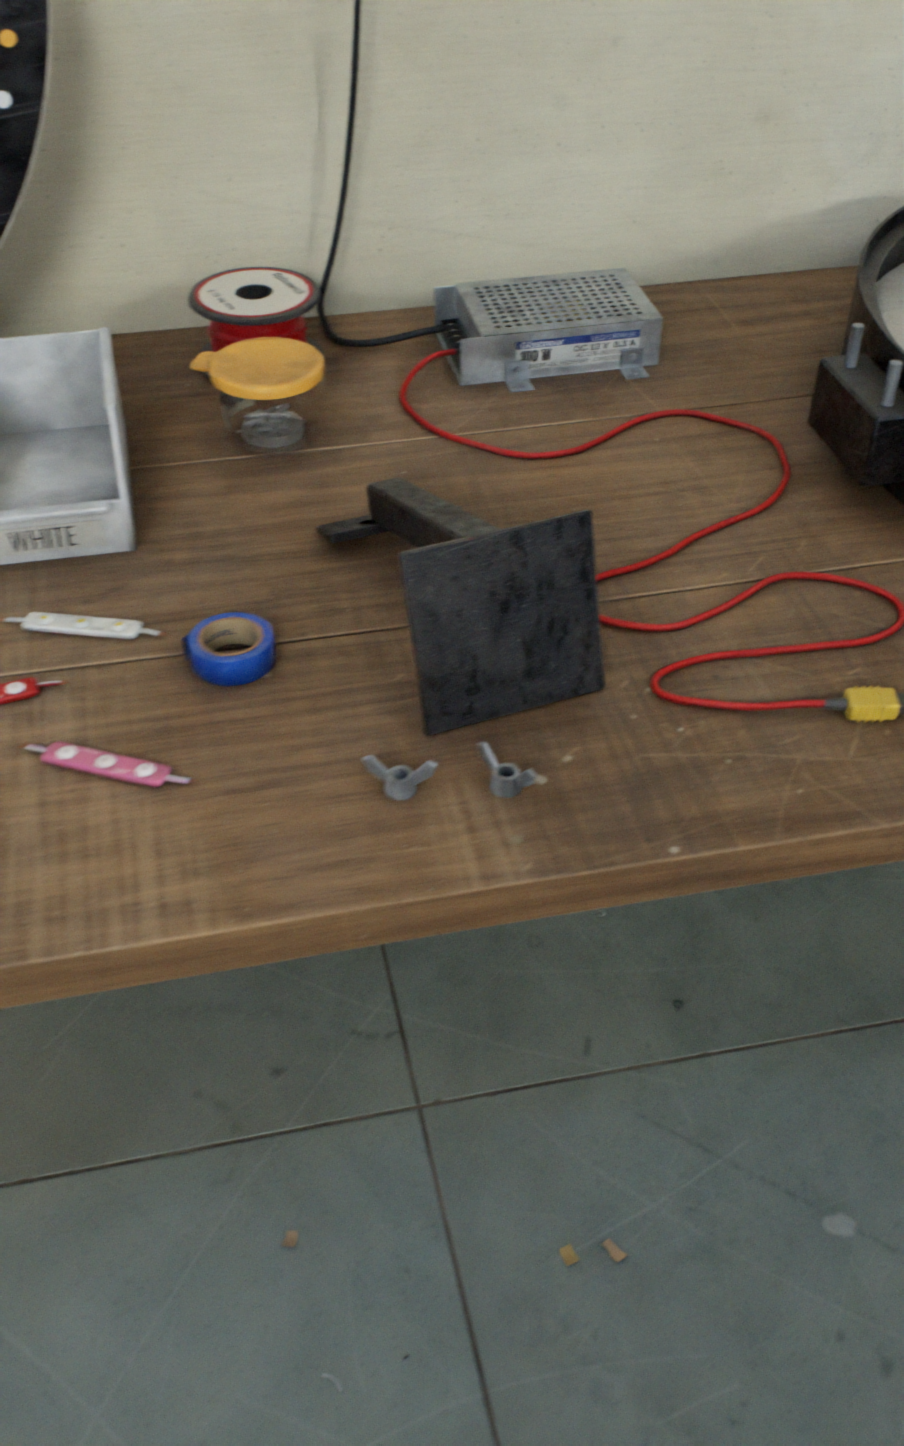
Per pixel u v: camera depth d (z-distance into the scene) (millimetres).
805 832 694
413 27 1051
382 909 660
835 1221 1081
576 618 755
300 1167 1118
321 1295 1037
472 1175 1111
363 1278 1047
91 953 637
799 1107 1159
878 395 893
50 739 749
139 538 899
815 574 858
